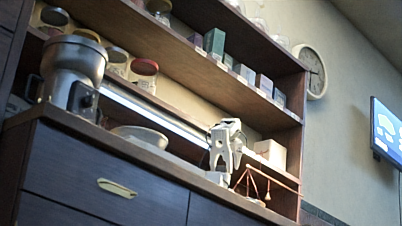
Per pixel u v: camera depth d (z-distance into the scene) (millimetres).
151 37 2130
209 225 1674
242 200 1765
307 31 3311
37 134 1268
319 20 3436
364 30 3820
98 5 1959
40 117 1271
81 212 1353
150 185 1517
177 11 2426
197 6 2390
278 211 2660
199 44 2333
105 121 2117
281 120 2694
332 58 3496
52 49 1509
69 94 1472
